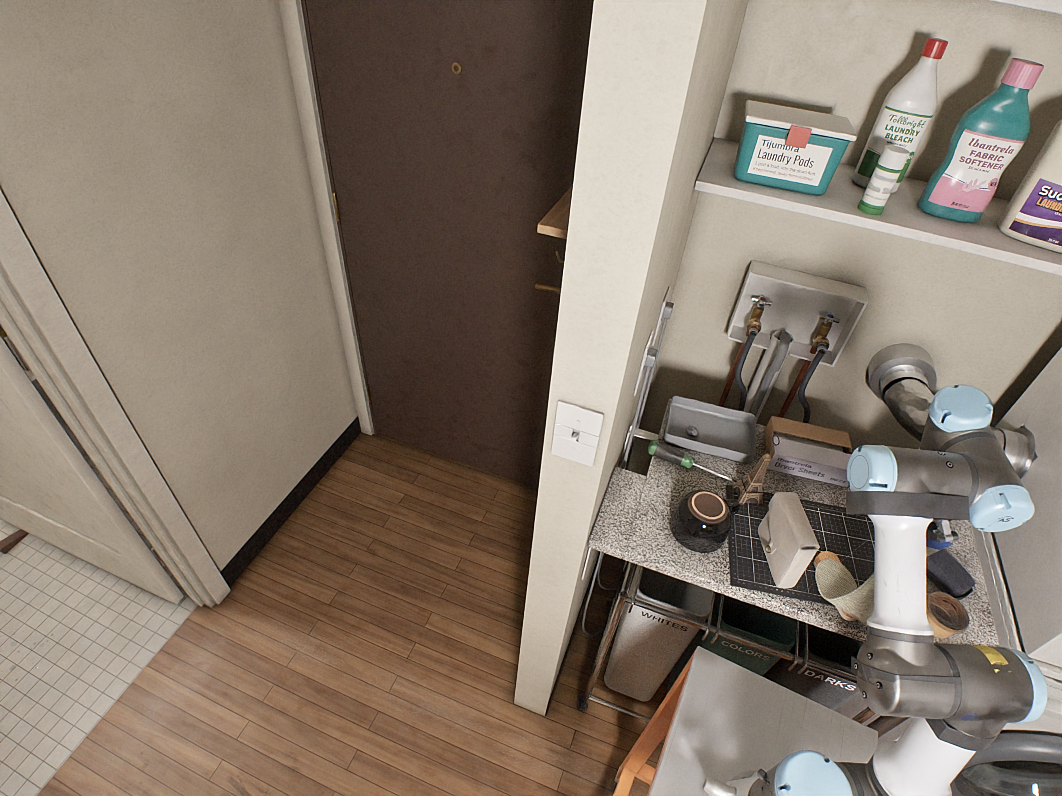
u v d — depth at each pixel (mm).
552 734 1631
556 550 1076
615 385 770
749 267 1406
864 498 594
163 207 1266
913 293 1309
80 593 1824
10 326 1055
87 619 1763
